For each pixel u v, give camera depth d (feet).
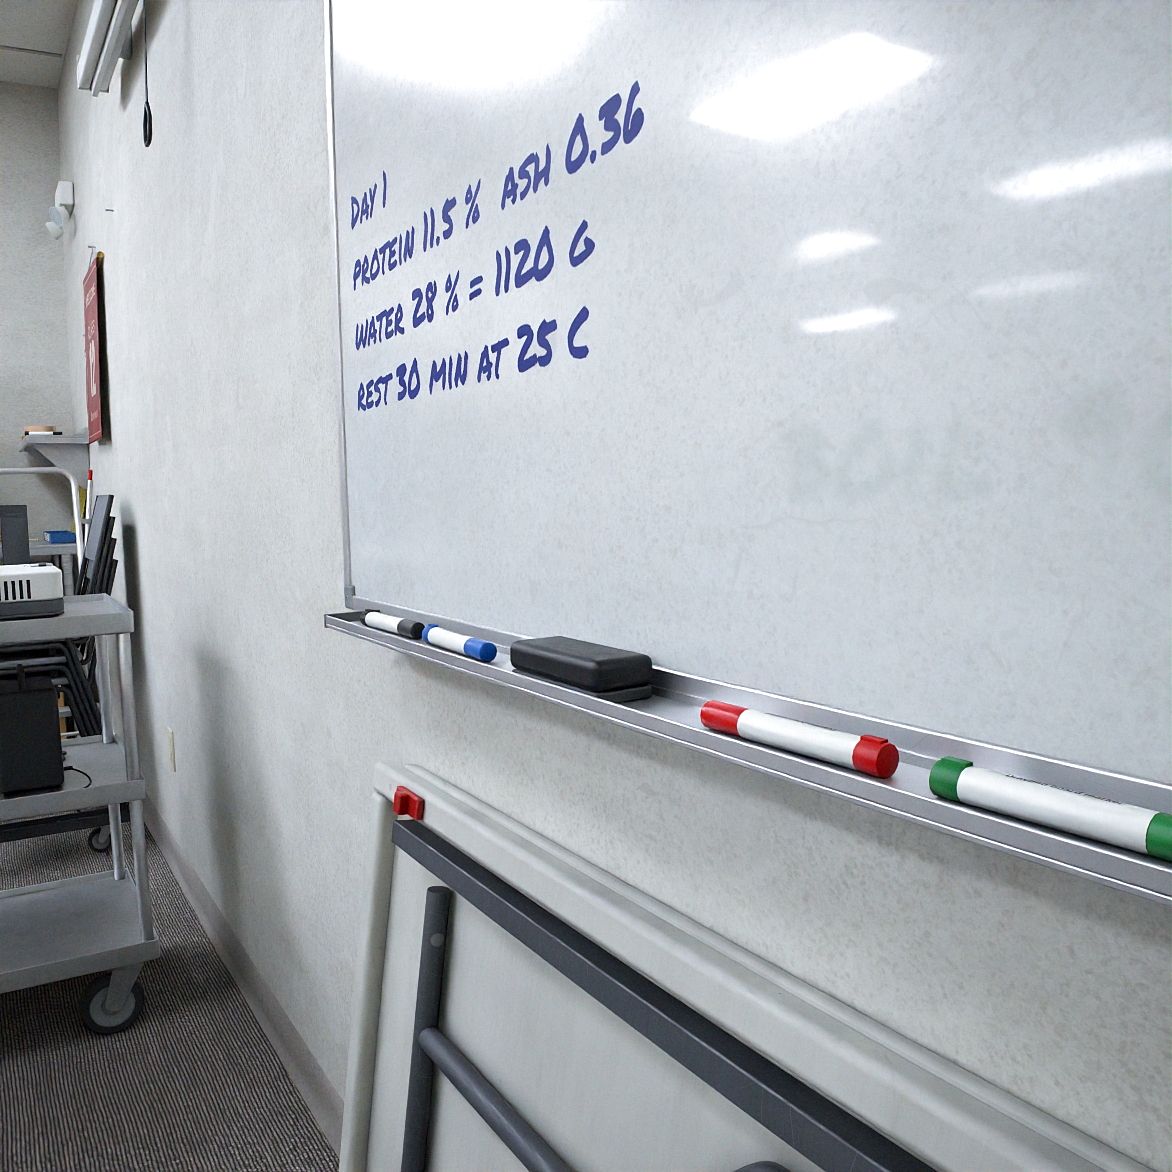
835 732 1.751
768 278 1.991
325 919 5.152
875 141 1.734
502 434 3.003
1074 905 1.557
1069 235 1.442
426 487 3.515
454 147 3.149
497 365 2.996
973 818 1.383
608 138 2.426
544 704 2.987
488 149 2.956
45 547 12.960
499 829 3.073
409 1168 3.333
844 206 1.807
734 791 2.262
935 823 1.441
